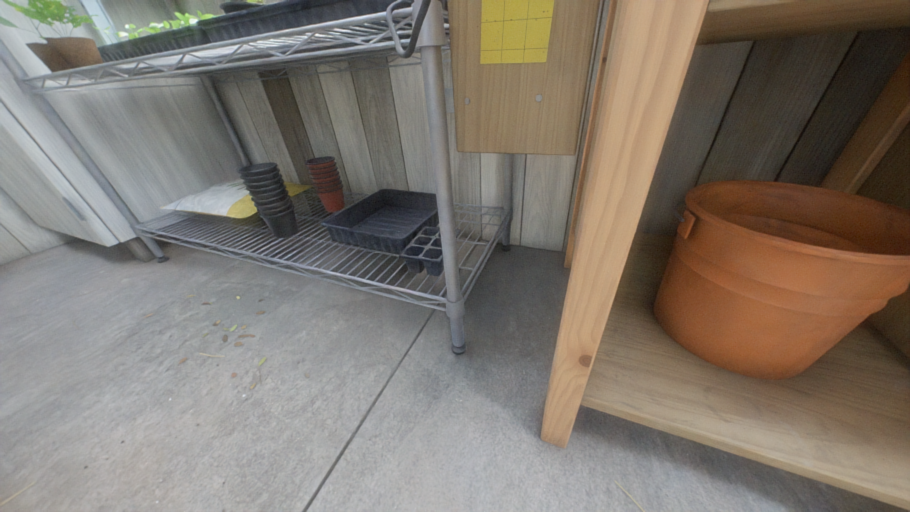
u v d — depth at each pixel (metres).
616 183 0.212
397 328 0.671
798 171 0.597
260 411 0.520
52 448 0.487
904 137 0.454
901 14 0.243
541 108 0.327
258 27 0.538
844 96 0.520
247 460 0.452
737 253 0.337
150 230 0.903
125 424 0.515
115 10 0.864
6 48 0.686
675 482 0.394
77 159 0.841
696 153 0.646
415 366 0.580
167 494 0.420
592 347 0.306
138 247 0.997
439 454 0.442
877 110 0.490
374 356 0.608
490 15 0.299
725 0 0.150
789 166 0.598
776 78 0.540
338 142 1.021
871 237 0.362
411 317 0.700
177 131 1.039
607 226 0.232
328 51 0.361
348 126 0.968
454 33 0.321
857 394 0.366
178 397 0.555
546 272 0.822
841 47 0.493
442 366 0.576
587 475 0.407
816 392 0.372
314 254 0.996
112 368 0.625
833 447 0.319
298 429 0.488
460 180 0.913
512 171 0.796
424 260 0.564
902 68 0.461
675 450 0.426
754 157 0.612
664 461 0.416
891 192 0.460
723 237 0.346
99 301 0.840
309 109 0.993
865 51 0.486
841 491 0.375
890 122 0.466
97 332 0.727
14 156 0.811
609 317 0.505
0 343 0.715
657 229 0.764
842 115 0.533
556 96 0.315
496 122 0.354
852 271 0.281
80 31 0.811
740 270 0.340
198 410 0.529
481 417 0.486
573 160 0.753
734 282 0.351
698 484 0.391
